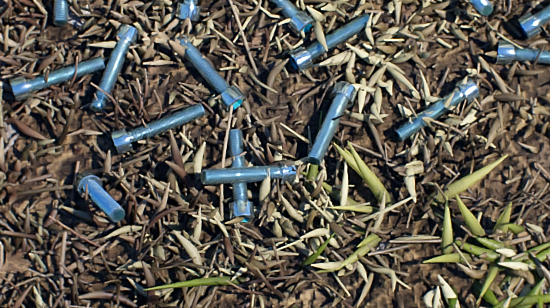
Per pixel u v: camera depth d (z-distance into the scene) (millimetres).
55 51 572
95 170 553
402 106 564
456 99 562
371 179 544
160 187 546
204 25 565
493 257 541
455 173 556
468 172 554
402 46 575
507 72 570
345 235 537
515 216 548
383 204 543
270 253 541
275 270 533
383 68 569
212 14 575
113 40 573
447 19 580
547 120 564
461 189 547
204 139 556
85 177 543
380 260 541
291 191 550
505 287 538
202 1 582
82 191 544
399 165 552
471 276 535
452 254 537
